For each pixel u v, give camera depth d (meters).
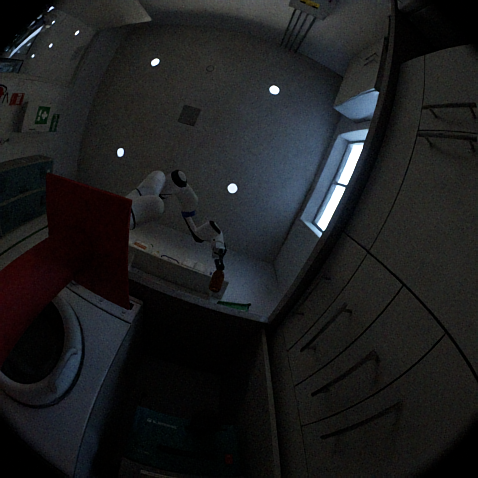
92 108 1.573
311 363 0.400
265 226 2.379
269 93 1.691
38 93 0.530
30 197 0.938
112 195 0.301
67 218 0.315
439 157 0.188
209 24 1.147
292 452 0.216
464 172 0.126
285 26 0.962
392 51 0.224
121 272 0.375
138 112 1.717
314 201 2.090
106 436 0.197
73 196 0.294
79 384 0.213
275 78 1.599
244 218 2.333
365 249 0.407
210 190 2.183
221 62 1.498
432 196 0.213
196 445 0.249
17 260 0.140
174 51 1.367
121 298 0.412
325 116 1.781
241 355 0.749
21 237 0.808
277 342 0.623
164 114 1.766
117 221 0.323
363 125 1.259
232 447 0.270
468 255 0.115
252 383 0.529
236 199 2.233
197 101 1.723
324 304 0.472
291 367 0.469
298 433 0.260
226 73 1.572
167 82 1.578
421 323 0.173
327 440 0.179
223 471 0.175
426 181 0.230
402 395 0.125
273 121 1.842
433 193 0.211
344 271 0.444
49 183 0.273
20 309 0.111
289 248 2.227
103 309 0.472
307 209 2.132
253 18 0.939
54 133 1.157
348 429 0.145
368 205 0.420
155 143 1.914
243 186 2.168
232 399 0.600
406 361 0.163
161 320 0.673
